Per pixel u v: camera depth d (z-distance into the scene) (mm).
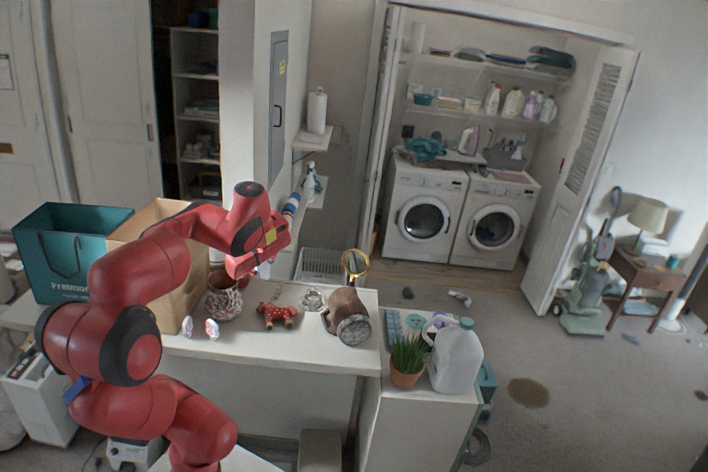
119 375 534
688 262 2952
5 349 1955
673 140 2728
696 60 2457
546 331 2952
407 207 3314
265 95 1429
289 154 2192
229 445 778
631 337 2968
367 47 2504
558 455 2023
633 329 3074
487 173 3259
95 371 541
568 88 3311
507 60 3144
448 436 1377
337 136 2767
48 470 1604
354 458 1917
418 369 1306
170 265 675
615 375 2595
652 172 2849
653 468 1960
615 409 2329
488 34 3387
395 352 1302
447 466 1466
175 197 3504
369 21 2433
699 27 2354
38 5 2341
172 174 3415
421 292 3214
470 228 3400
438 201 3292
